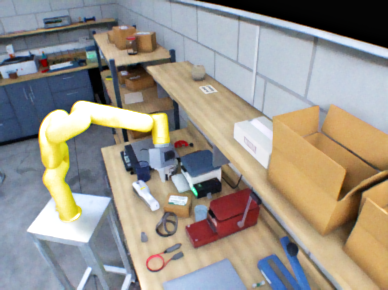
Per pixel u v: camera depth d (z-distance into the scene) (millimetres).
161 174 1236
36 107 3524
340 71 742
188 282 1074
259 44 1059
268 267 1084
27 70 3378
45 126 1115
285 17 812
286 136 661
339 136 737
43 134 1110
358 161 687
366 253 534
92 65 3534
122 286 1848
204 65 1586
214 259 1177
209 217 1295
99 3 3716
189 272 1128
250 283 1075
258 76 1126
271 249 1205
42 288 1962
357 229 544
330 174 553
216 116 1142
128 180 1626
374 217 488
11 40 3506
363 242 536
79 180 3011
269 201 754
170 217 1384
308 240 627
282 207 718
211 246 1234
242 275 1107
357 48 623
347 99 745
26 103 3442
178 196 1420
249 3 955
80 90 3655
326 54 772
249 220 1279
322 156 559
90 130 3913
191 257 1189
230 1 1063
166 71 1624
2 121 3427
